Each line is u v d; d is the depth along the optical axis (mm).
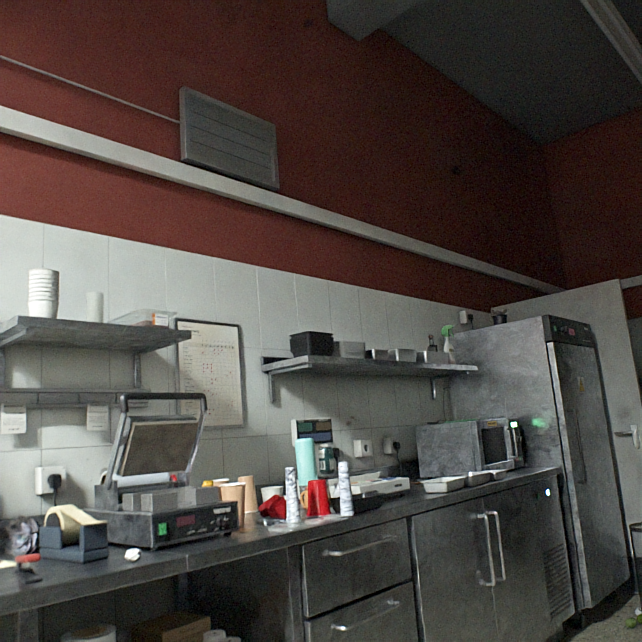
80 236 2181
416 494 2464
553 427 3301
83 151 2220
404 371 3224
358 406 3150
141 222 2397
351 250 3388
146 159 2417
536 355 3408
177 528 1609
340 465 1988
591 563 3164
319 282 3118
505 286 4806
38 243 2058
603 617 3299
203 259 2585
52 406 1957
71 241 2151
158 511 1620
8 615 1752
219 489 2244
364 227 3443
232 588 1975
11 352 1920
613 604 3509
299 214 3047
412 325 3680
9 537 1632
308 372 2887
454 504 2386
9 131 2032
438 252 4016
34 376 1960
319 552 1813
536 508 2945
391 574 2036
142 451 1773
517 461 3252
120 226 2322
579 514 3166
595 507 3353
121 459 1756
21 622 1187
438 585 2199
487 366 3618
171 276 2445
